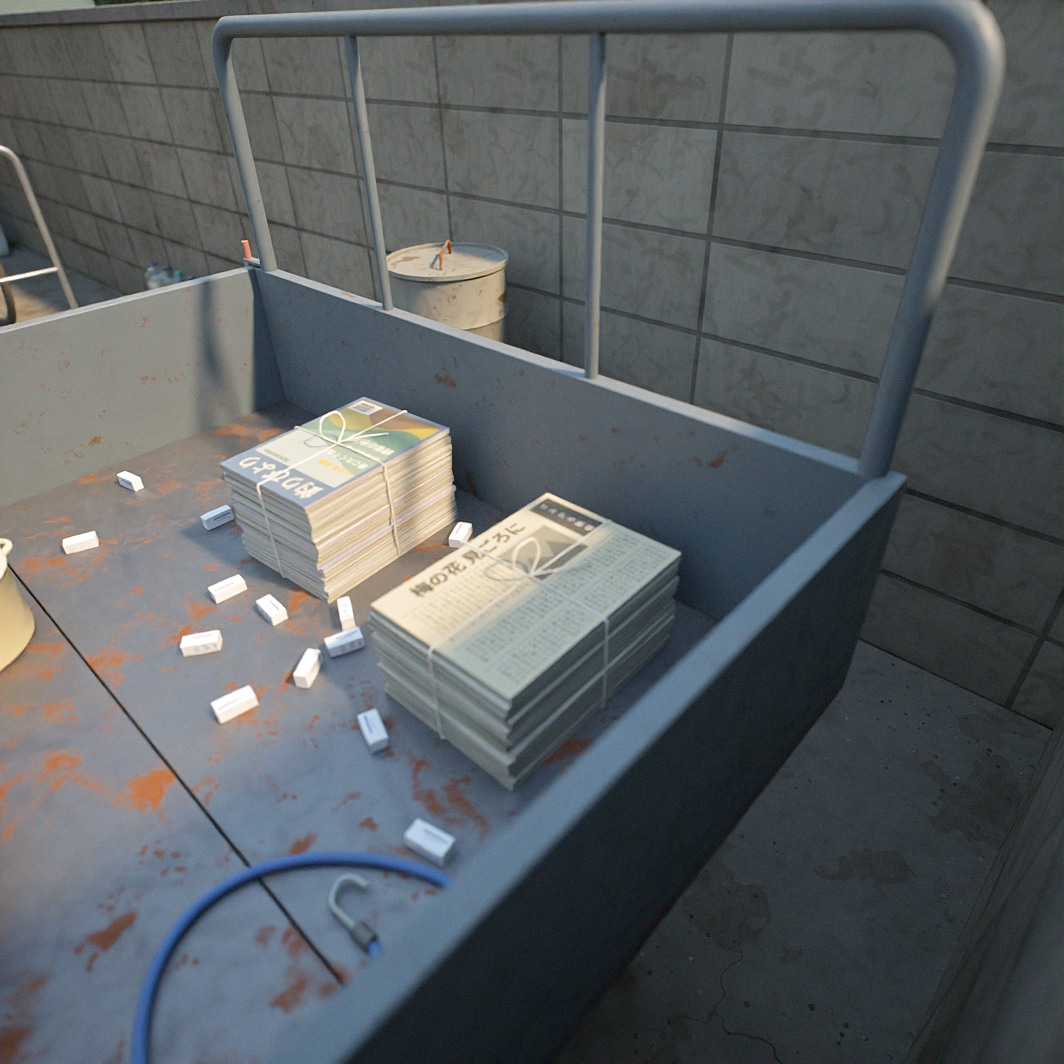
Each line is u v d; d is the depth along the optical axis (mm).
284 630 921
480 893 373
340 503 921
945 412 1325
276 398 1466
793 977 1093
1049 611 1352
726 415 1651
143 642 910
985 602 1428
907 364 623
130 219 3474
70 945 611
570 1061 1013
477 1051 429
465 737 733
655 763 468
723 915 1171
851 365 1405
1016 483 1295
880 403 653
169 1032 557
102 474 1254
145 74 2777
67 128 3517
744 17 591
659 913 621
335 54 2013
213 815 708
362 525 961
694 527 870
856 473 698
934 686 1550
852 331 1376
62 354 1160
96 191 3611
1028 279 1152
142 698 834
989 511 1348
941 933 1139
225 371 1367
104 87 3060
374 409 1090
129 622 941
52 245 2696
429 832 671
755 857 1249
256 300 1360
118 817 709
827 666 742
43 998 579
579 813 409
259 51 2238
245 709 813
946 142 537
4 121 4085
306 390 1399
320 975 587
